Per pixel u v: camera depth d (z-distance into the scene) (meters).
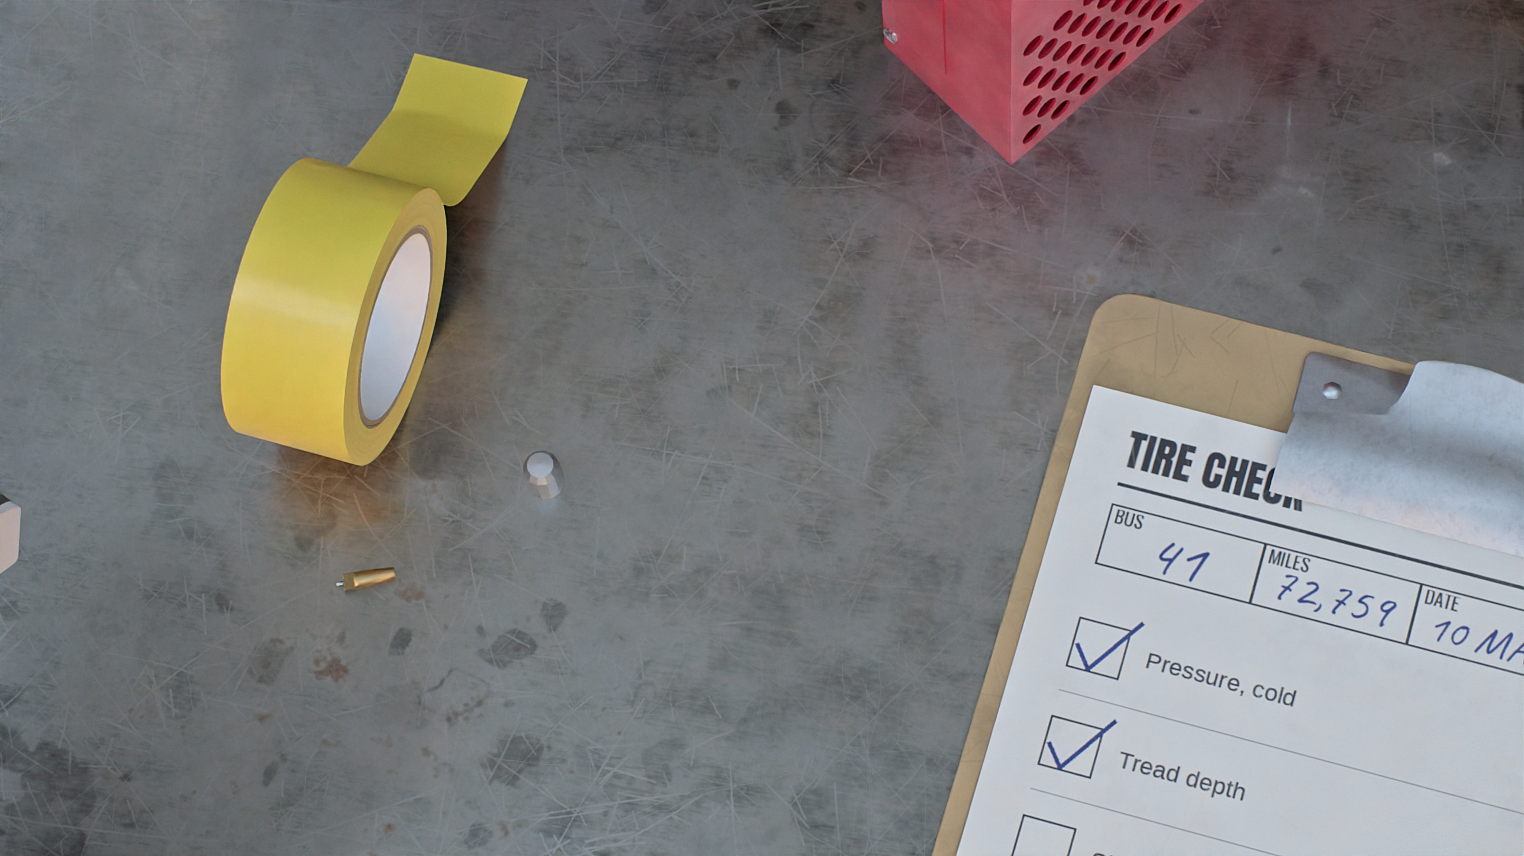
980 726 1.077
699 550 1.106
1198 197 1.138
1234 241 1.132
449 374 1.132
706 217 1.146
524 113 1.164
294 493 1.121
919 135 1.152
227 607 1.109
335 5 1.182
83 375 1.140
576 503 1.114
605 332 1.134
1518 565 1.083
